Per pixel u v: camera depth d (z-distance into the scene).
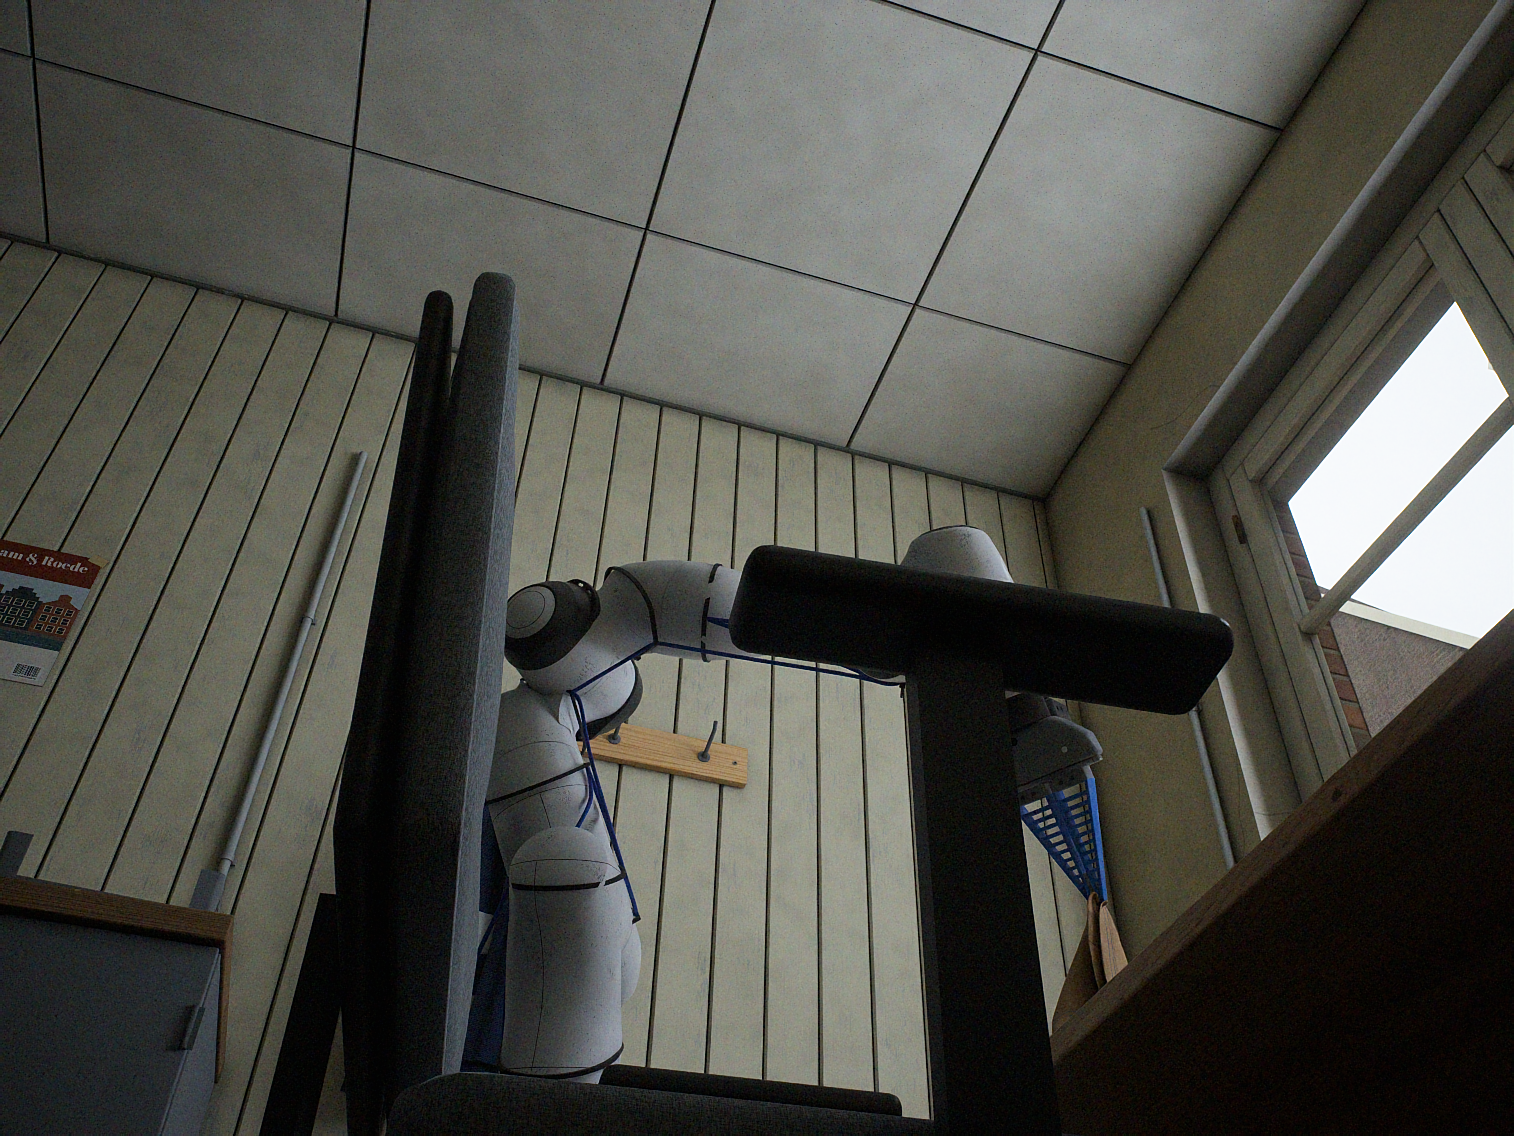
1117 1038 1.057
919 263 2.877
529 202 2.794
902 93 2.603
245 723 2.293
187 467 2.622
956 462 3.281
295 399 2.828
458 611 0.659
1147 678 0.629
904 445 3.246
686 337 3.032
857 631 0.610
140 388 2.719
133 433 2.637
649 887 2.318
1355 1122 1.163
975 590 0.604
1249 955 0.957
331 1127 1.912
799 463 3.182
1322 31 2.495
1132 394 3.024
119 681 2.277
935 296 2.936
